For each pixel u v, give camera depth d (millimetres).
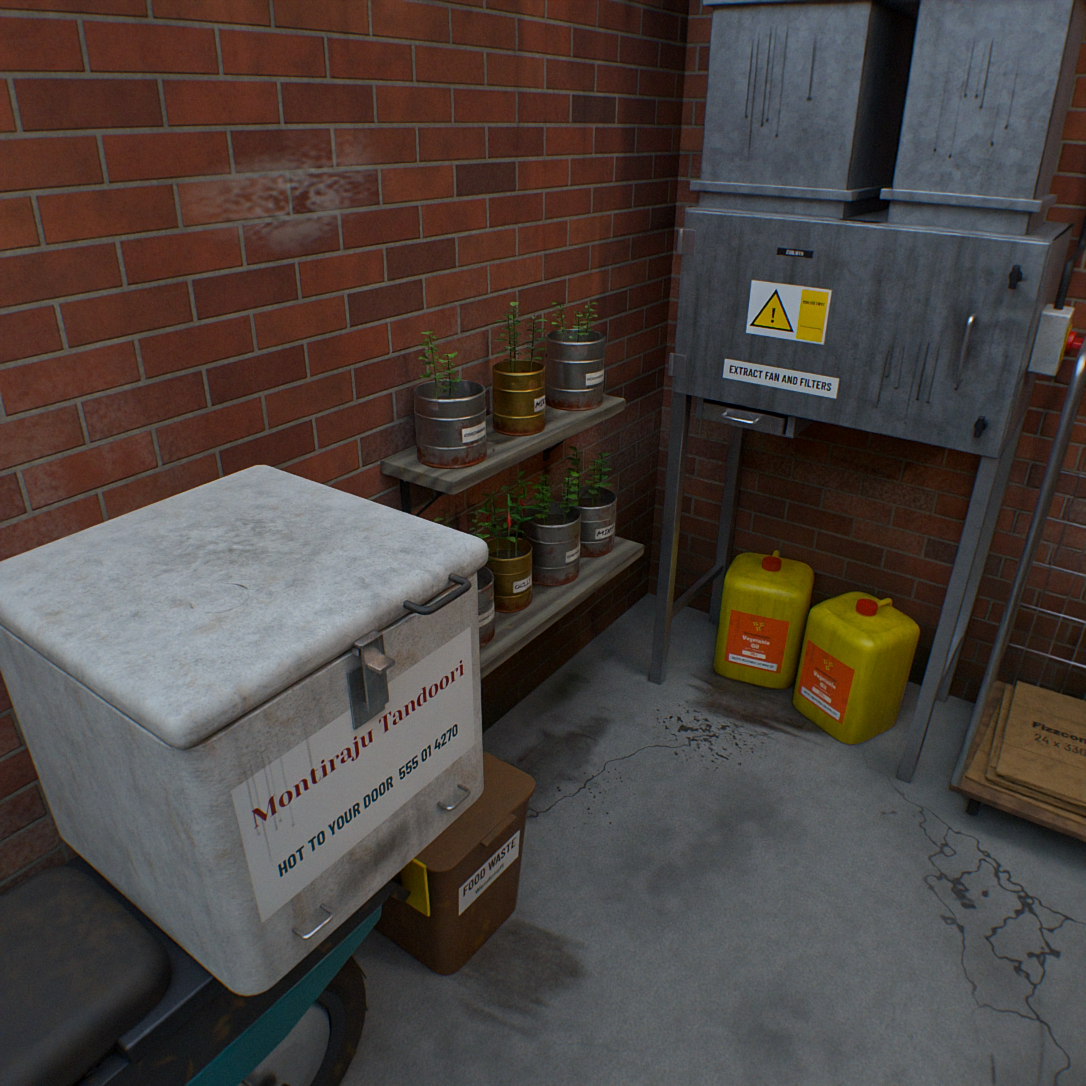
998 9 1604
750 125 1978
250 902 898
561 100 2007
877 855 2085
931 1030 1661
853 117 1840
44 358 1191
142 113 1207
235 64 1304
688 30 2391
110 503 1340
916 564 2588
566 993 1749
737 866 2058
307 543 1067
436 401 1719
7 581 973
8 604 930
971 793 2096
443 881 1607
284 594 953
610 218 2327
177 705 770
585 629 2892
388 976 1781
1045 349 1821
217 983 988
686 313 2175
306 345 1583
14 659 977
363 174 1580
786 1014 1702
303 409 1620
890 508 2572
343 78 1480
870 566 2680
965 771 2164
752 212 2010
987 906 1936
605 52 2098
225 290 1408
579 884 2010
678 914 1931
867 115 1892
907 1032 1659
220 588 963
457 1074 1590
